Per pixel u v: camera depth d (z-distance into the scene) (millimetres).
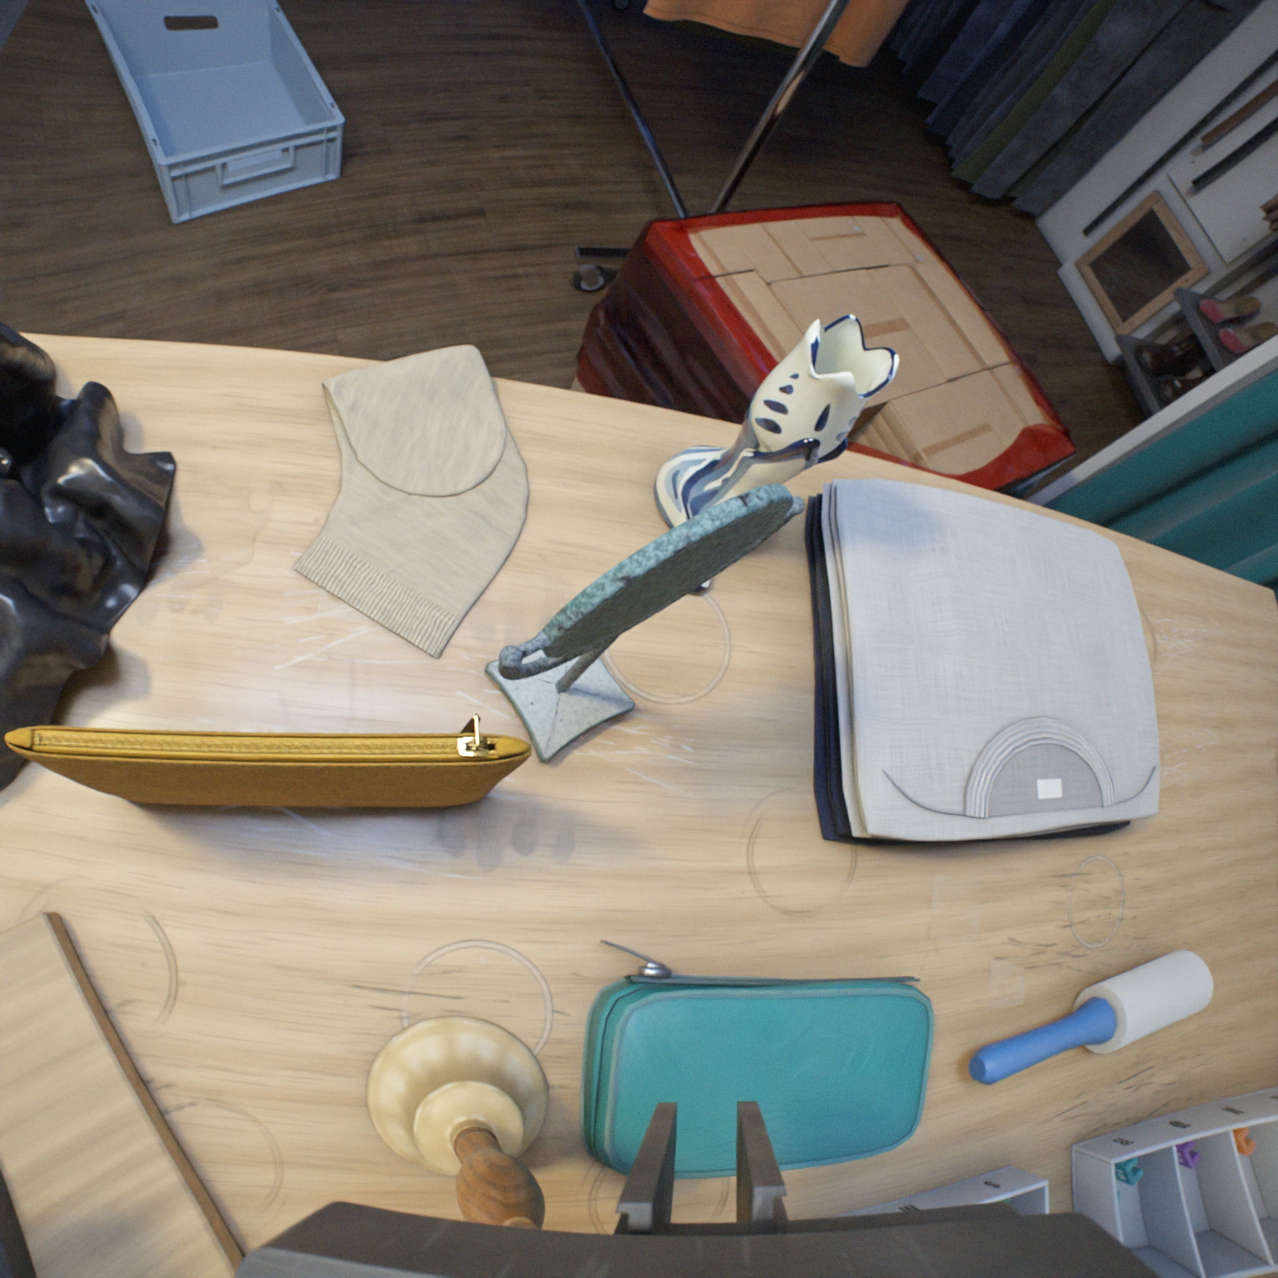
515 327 1468
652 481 434
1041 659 425
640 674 396
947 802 377
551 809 362
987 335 1215
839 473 478
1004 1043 364
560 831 360
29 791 287
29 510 264
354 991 310
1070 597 455
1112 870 458
